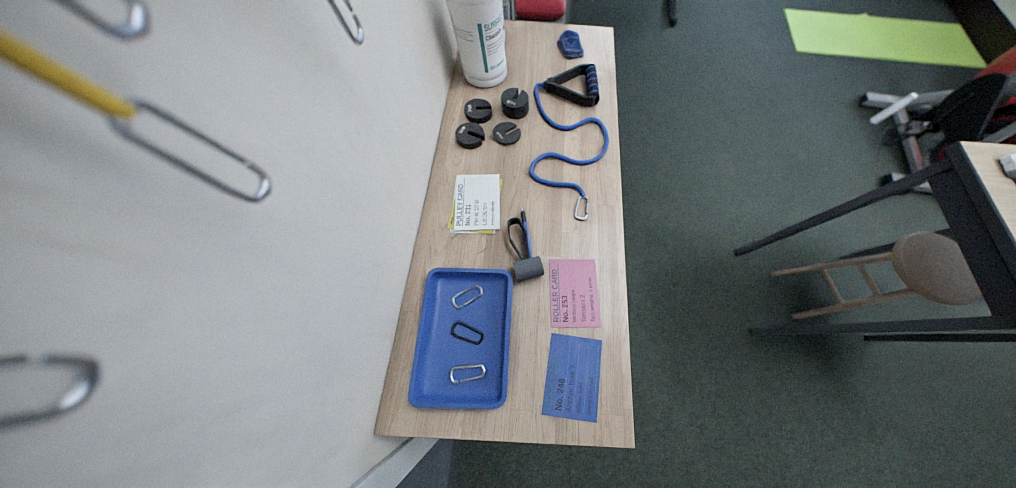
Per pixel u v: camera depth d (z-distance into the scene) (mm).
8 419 88
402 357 406
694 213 1433
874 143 1634
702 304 1275
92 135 126
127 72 135
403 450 452
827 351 1225
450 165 520
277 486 233
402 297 437
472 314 426
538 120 563
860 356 1223
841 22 1995
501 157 530
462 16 457
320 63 250
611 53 636
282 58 214
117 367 138
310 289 255
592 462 1056
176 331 160
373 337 363
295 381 245
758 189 1497
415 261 455
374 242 352
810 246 1394
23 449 113
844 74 1822
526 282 450
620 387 403
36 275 114
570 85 599
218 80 173
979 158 625
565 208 498
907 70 1857
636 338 1214
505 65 573
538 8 1130
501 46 528
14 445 111
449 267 454
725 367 1187
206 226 171
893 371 1207
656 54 1820
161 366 154
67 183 120
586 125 563
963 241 642
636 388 1147
